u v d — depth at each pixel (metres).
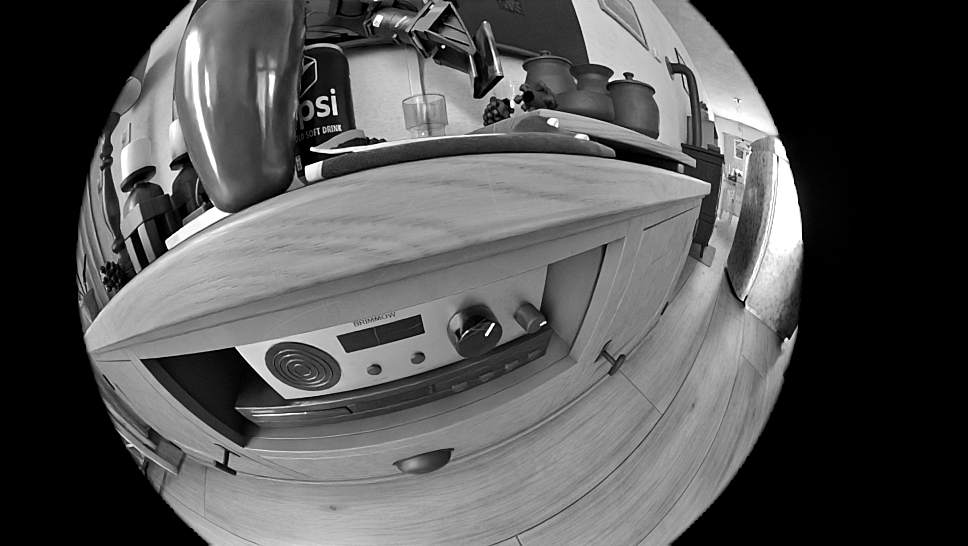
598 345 0.235
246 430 0.157
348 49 0.290
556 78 0.276
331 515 0.199
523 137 0.089
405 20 0.176
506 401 0.211
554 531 0.139
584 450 0.289
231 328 0.074
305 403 0.165
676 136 0.759
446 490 0.280
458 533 0.183
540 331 0.225
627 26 0.291
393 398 0.191
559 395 0.286
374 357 0.167
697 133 0.548
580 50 0.347
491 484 0.280
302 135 0.118
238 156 0.064
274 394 0.169
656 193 0.099
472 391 0.231
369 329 0.151
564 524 0.146
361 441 0.178
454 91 0.412
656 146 0.178
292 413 0.165
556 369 0.233
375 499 0.257
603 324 0.203
